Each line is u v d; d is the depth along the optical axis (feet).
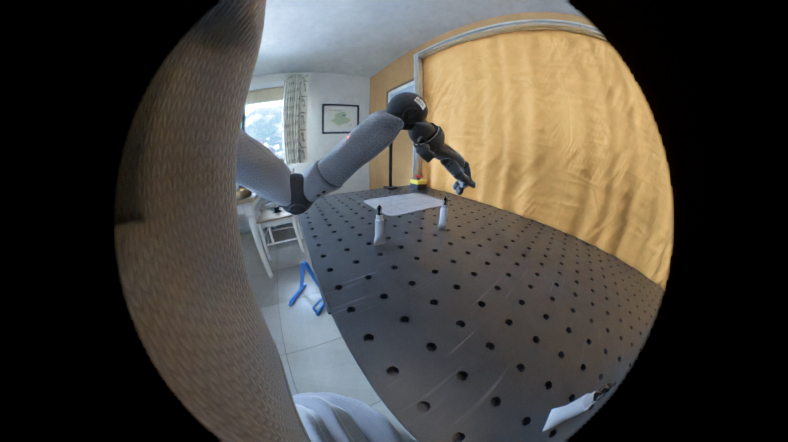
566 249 1.045
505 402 0.237
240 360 0.172
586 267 0.751
